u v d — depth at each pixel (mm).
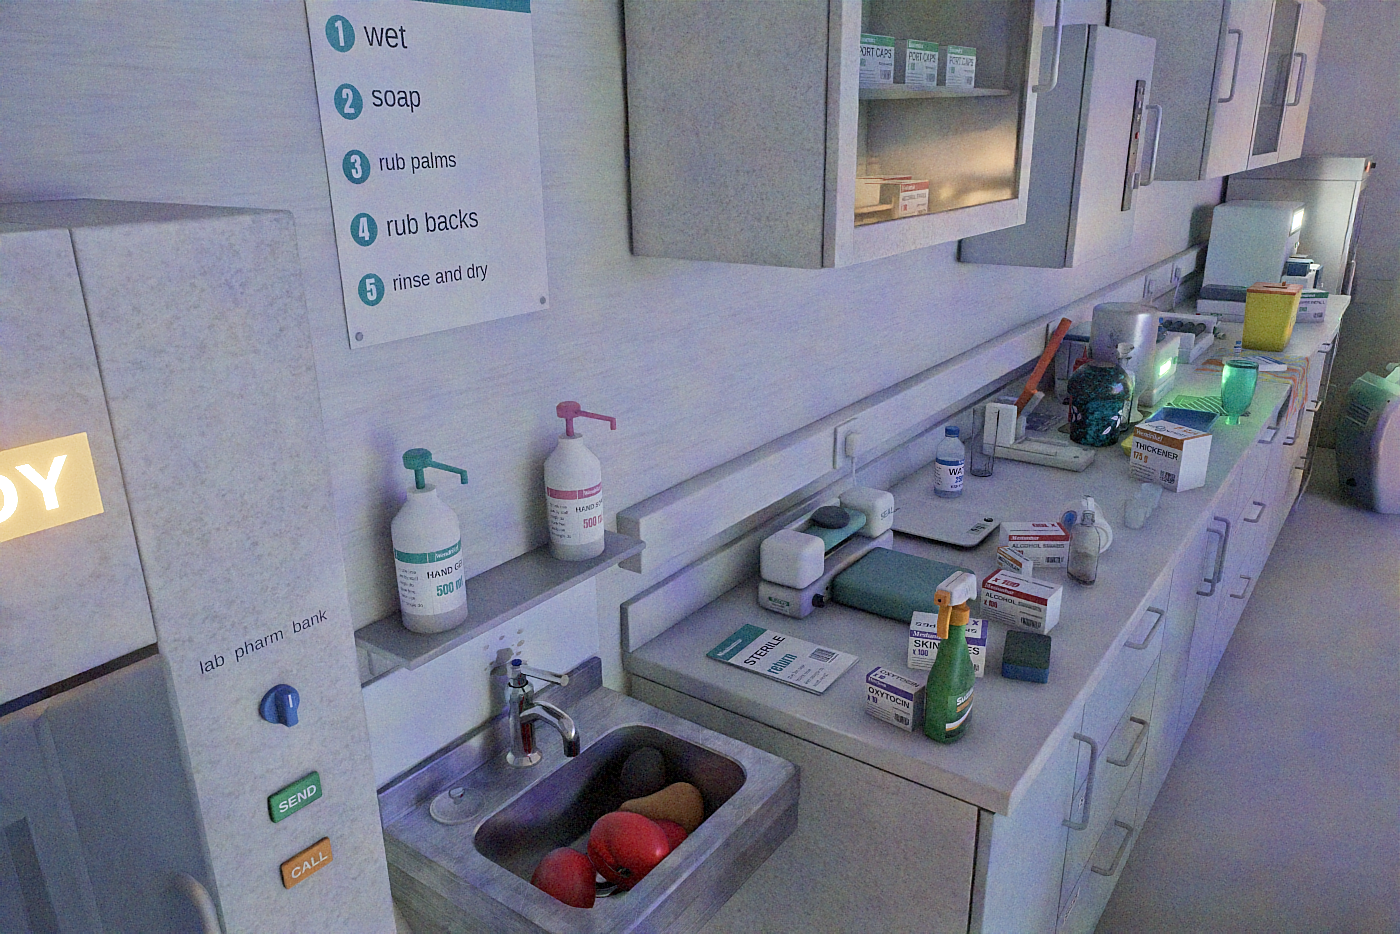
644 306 1446
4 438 547
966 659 1290
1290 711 2961
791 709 1385
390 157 1055
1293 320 3482
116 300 581
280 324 666
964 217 1500
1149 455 2217
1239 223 4241
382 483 1127
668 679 1504
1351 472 4565
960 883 1283
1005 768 1251
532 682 1378
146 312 595
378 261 1066
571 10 1228
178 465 628
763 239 1255
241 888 722
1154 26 2849
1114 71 2178
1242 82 3060
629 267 1403
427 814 1226
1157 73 2877
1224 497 2427
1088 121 2095
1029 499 2145
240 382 651
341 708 765
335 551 734
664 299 1480
